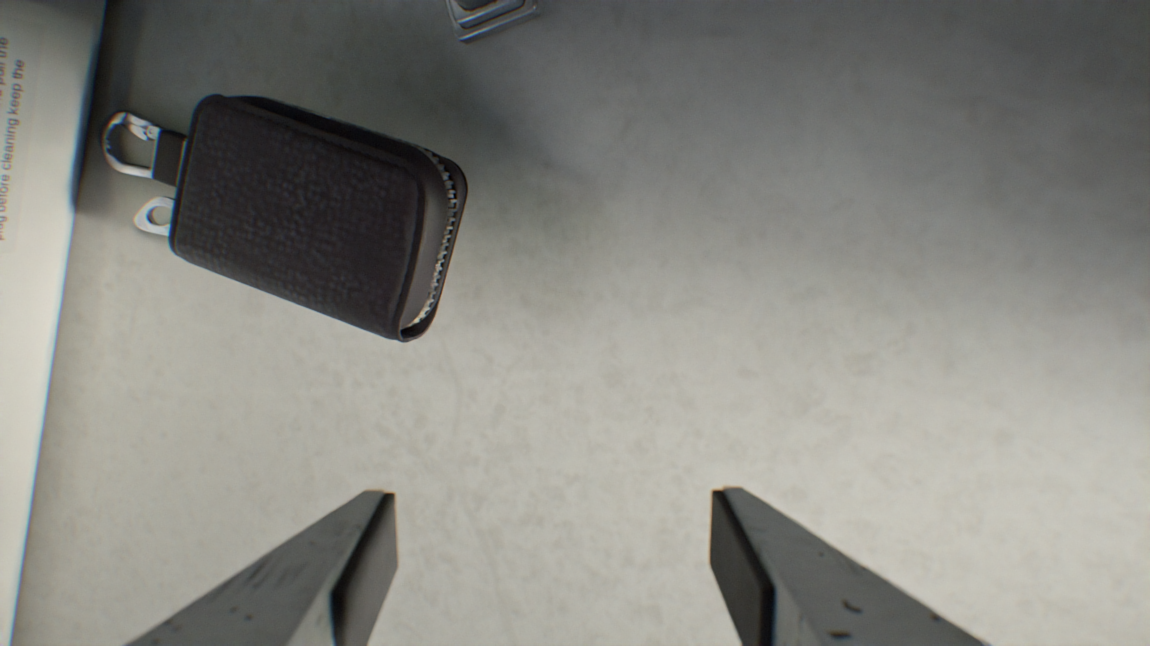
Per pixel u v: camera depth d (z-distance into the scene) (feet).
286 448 0.850
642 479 0.746
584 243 0.726
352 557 0.352
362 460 0.826
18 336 0.822
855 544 0.701
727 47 0.667
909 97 0.635
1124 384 0.625
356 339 0.806
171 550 0.914
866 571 0.327
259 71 0.790
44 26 0.732
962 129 0.629
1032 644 0.673
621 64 0.693
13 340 0.818
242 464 0.869
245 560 0.888
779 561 0.336
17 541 0.916
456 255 0.763
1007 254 0.633
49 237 0.817
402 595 0.838
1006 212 0.629
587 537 0.770
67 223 0.834
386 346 0.798
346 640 0.327
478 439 0.786
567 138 0.716
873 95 0.642
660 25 0.679
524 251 0.743
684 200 0.696
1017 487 0.658
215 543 0.895
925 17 0.624
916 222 0.648
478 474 0.792
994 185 0.629
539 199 0.732
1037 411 0.645
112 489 0.925
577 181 0.719
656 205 0.703
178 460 0.892
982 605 0.680
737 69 0.668
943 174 0.637
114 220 0.866
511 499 0.786
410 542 0.825
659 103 0.689
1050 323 0.633
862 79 0.643
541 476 0.773
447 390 0.787
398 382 0.801
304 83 0.779
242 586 0.313
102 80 0.842
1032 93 0.612
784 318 0.688
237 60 0.795
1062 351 0.633
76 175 0.826
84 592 0.961
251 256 0.728
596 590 0.776
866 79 0.642
